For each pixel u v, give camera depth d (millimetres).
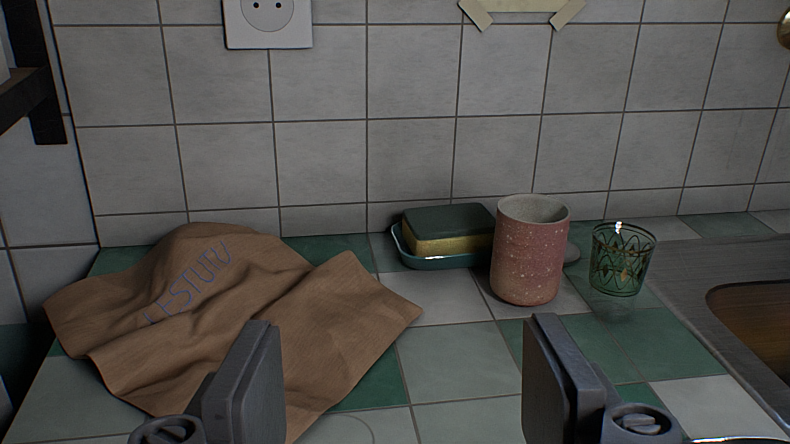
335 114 682
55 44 617
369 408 494
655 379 532
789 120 780
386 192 733
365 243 731
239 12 611
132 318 569
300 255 669
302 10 620
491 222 683
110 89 632
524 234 576
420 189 739
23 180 670
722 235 771
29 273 718
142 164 672
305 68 655
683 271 687
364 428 475
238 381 118
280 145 687
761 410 503
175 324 538
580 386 113
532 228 571
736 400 512
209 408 112
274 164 696
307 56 650
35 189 677
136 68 627
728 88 746
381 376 527
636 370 542
